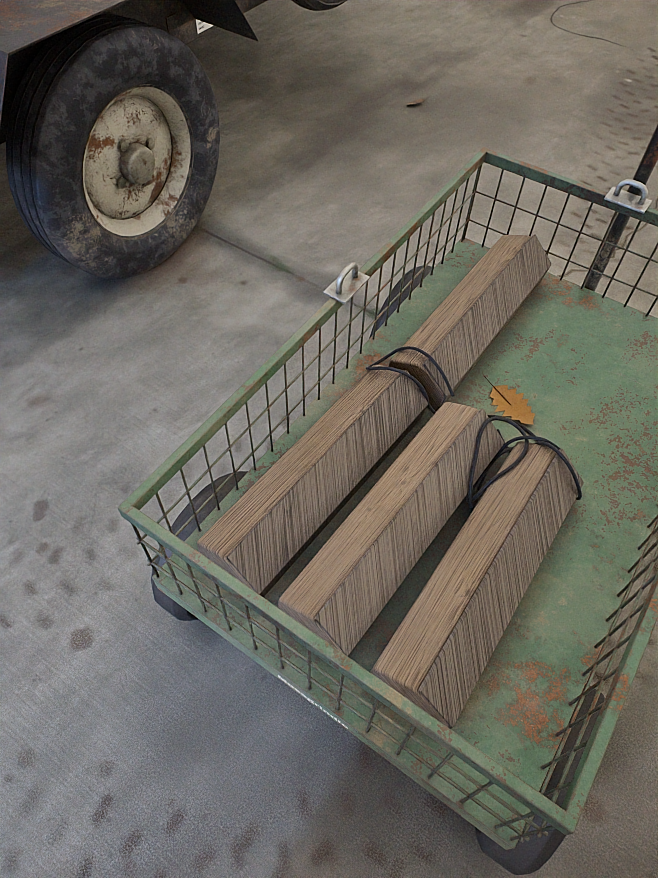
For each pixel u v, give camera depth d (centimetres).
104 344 143.6
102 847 88.8
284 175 183.2
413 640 71.6
